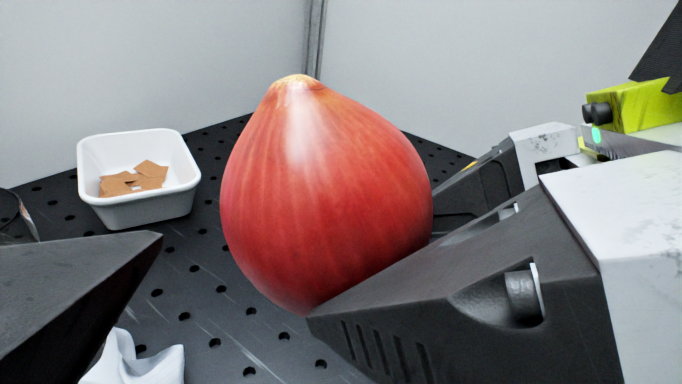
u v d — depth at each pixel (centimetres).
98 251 6.9
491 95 77.2
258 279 10.1
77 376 6.2
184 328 38.2
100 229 48.8
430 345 5.6
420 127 89.4
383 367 6.9
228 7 71.9
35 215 49.4
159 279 43.1
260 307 41.6
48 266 5.9
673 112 7.7
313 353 37.7
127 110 63.3
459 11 74.4
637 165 5.8
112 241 7.5
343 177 8.9
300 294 9.7
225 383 34.0
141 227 50.1
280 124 9.4
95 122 59.6
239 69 80.6
